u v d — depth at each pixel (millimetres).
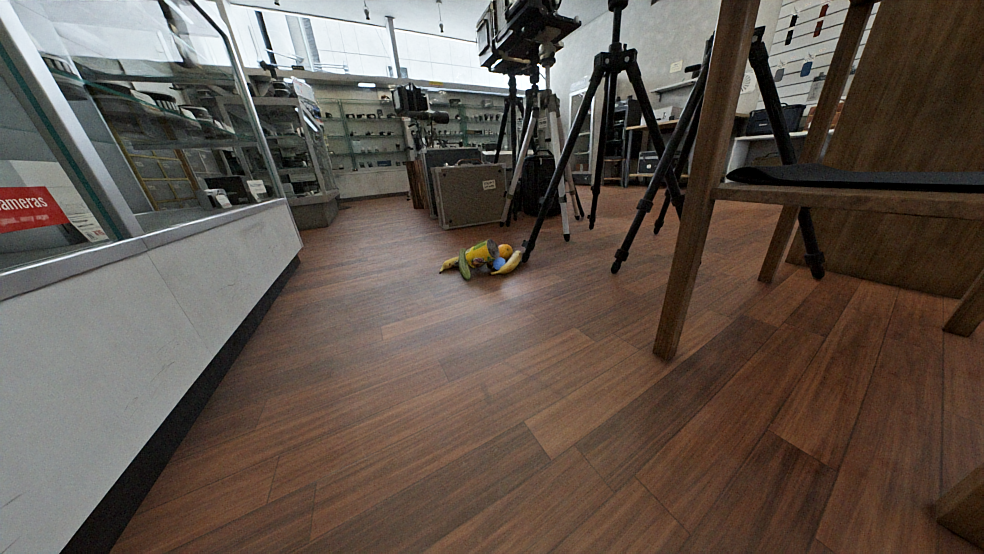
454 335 576
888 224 644
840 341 473
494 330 586
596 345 517
